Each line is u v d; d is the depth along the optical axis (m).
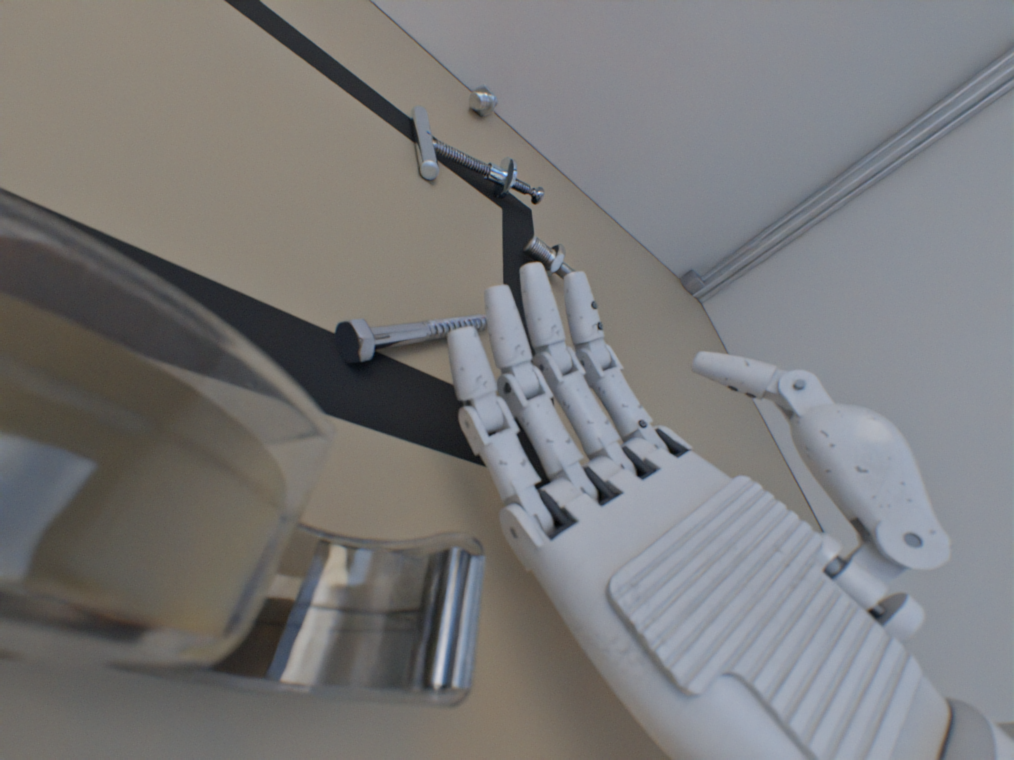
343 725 0.099
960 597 0.357
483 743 0.117
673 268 0.693
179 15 0.205
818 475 0.127
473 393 0.127
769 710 0.081
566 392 0.148
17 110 0.128
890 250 0.508
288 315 0.152
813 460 0.125
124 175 0.139
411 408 0.166
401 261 0.215
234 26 0.231
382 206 0.231
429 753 0.108
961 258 0.448
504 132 0.482
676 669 0.083
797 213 0.606
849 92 0.494
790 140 0.535
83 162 0.132
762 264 0.651
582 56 0.459
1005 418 0.376
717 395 0.471
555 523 0.122
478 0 0.420
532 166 0.482
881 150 0.538
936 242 0.472
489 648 0.133
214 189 0.161
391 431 0.154
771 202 0.603
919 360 0.443
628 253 0.563
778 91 0.491
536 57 0.459
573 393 0.147
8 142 0.121
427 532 0.141
